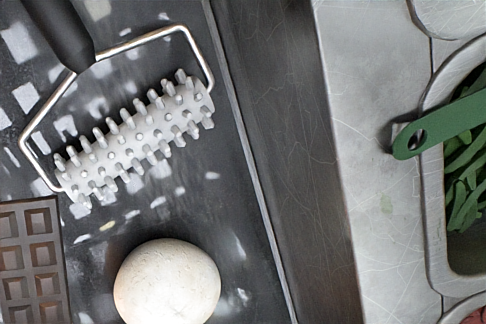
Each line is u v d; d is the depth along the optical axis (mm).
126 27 313
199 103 306
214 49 325
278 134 299
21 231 380
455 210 288
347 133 231
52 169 359
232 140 361
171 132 316
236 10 275
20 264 394
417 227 264
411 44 212
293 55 234
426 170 243
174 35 318
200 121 351
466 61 215
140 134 306
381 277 281
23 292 407
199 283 364
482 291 294
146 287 364
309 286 377
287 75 250
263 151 340
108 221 387
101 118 343
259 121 321
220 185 380
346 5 201
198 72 332
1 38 309
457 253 303
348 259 280
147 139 315
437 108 226
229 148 364
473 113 224
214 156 366
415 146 238
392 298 291
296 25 218
